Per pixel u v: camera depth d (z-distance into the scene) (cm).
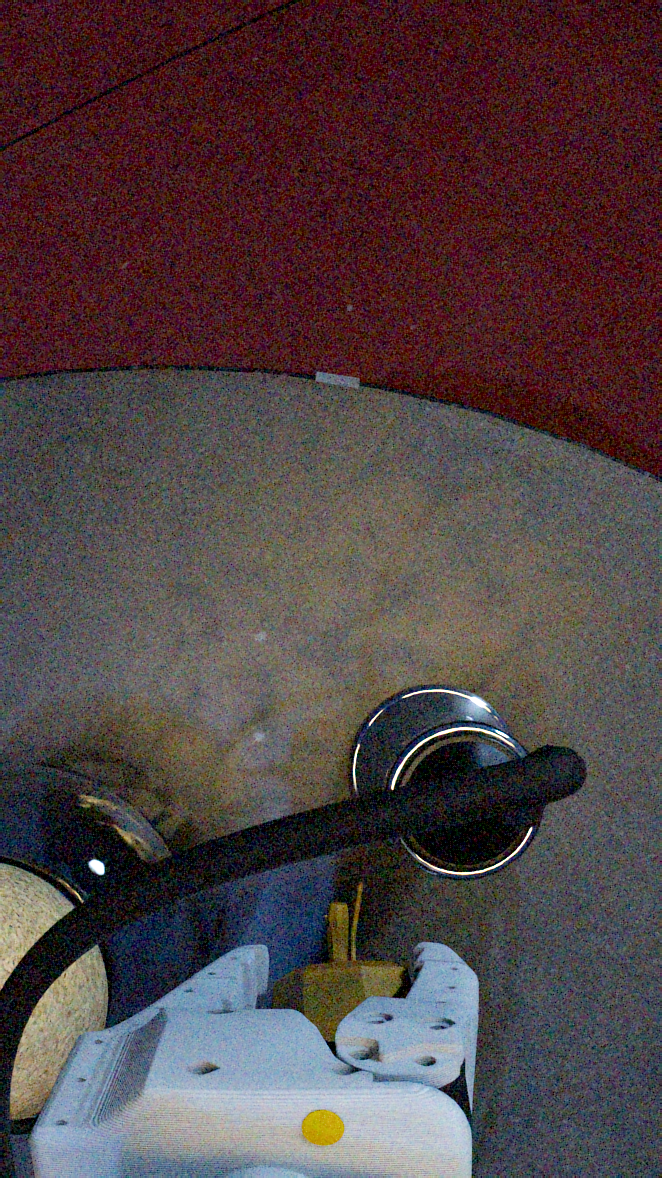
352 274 139.9
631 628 36.1
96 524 35.3
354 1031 16.8
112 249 138.3
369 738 34.7
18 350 137.0
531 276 141.2
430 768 27.0
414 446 36.0
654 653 36.1
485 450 36.1
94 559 35.3
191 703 35.2
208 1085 15.1
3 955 21.8
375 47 141.8
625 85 143.5
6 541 35.1
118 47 139.8
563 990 35.4
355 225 140.3
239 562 35.5
